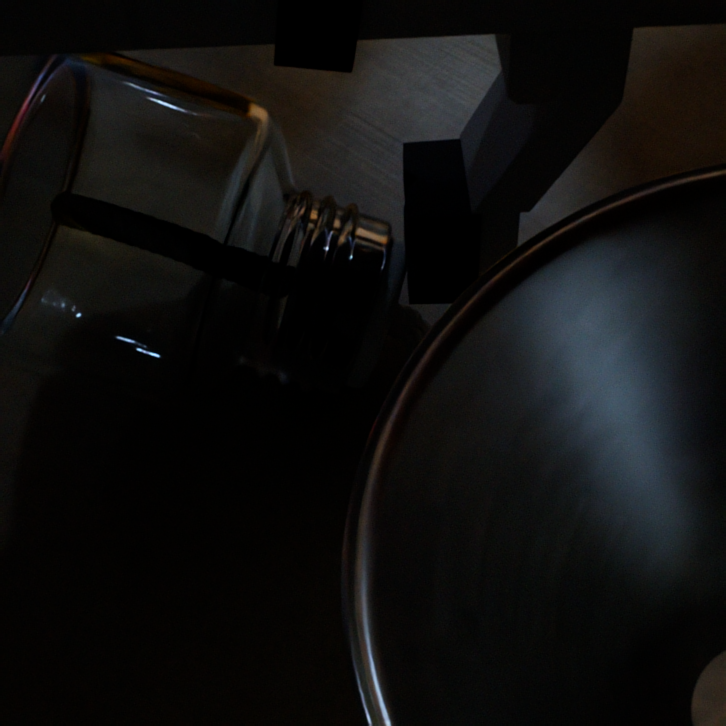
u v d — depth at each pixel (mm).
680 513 107
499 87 151
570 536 100
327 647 161
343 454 177
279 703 158
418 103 212
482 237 149
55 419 193
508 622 92
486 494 93
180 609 169
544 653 95
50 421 193
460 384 90
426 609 84
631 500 104
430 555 87
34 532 182
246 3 115
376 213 200
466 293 90
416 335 172
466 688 84
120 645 169
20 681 169
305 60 120
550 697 93
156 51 236
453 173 153
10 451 192
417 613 83
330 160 209
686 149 192
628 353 97
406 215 165
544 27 119
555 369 95
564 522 100
